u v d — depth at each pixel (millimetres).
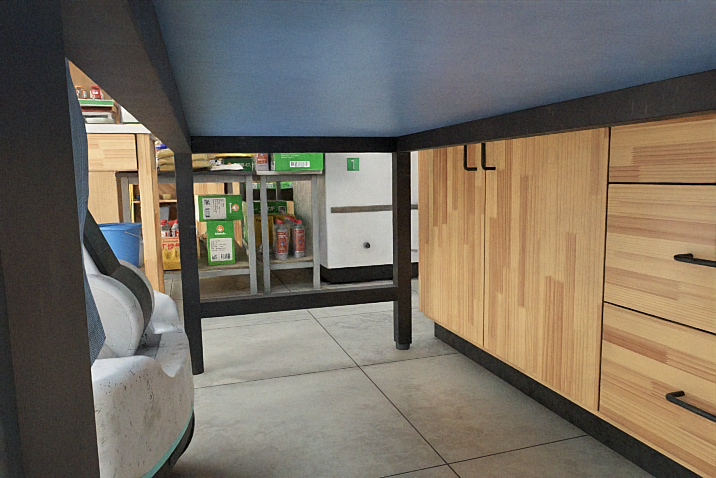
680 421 899
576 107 888
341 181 2817
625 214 988
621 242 1001
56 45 104
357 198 2856
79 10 228
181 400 767
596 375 1083
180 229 1548
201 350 1605
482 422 1270
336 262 2860
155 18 378
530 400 1387
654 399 948
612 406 1046
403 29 447
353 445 1173
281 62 568
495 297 1430
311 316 2257
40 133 90
